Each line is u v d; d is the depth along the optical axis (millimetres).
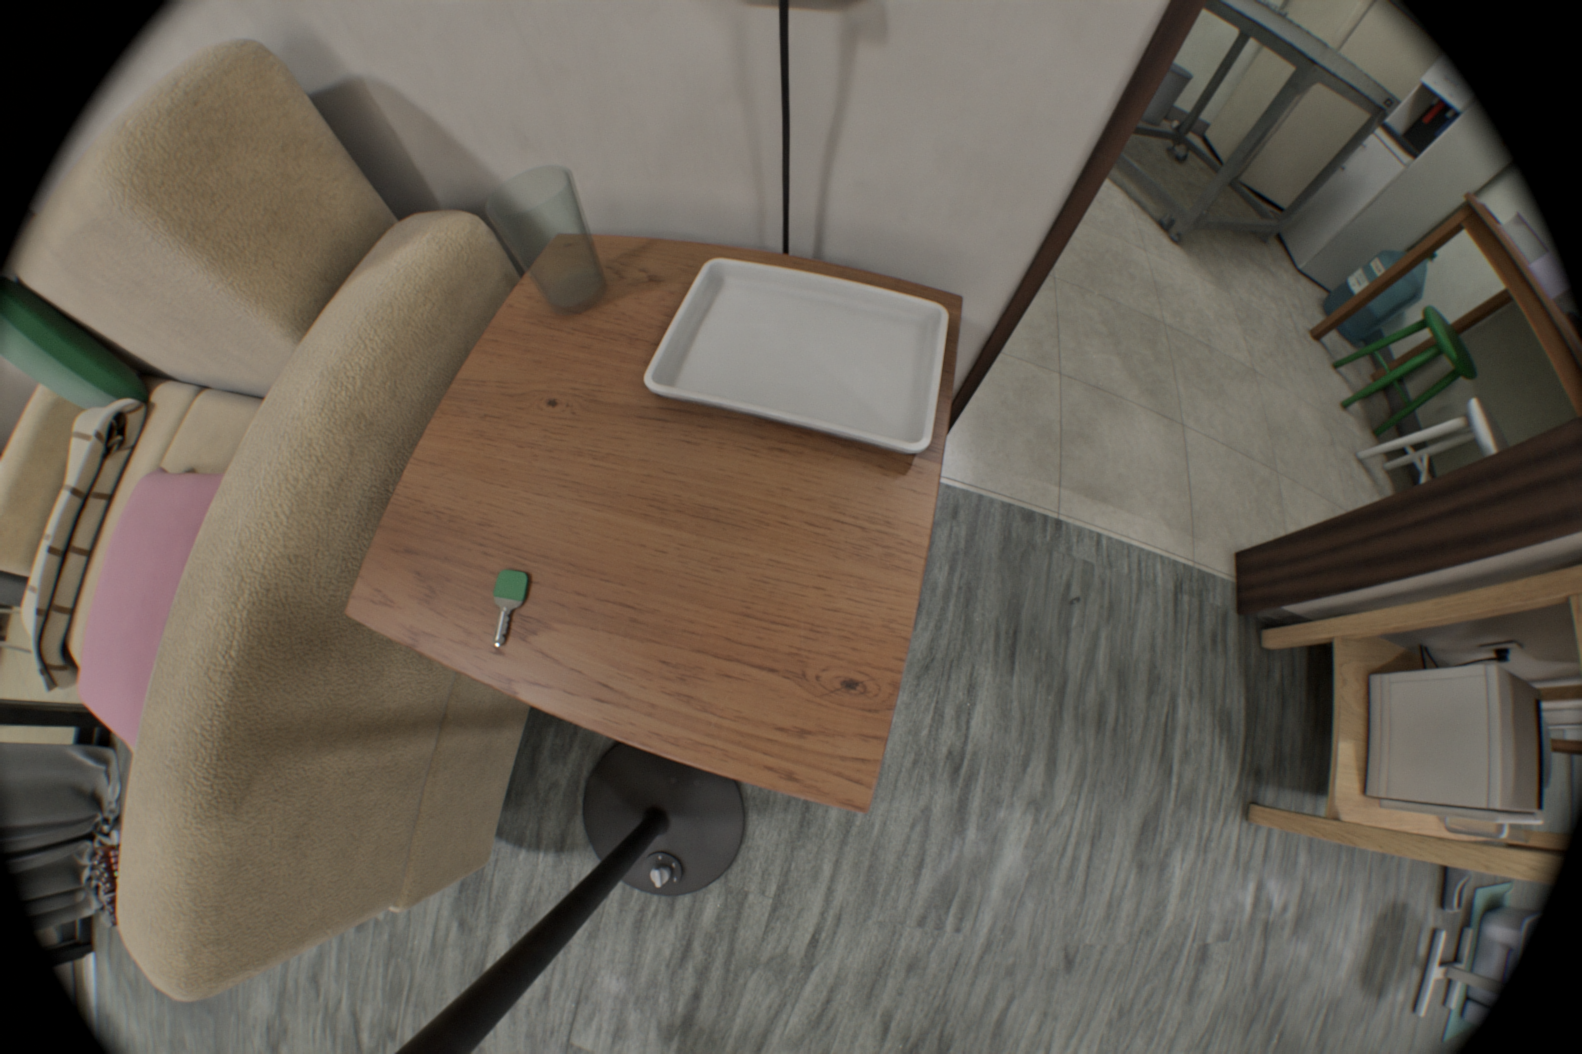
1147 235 1146
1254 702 727
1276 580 688
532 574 272
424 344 316
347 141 274
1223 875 628
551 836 675
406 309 291
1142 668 756
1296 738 699
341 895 301
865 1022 586
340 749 308
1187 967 577
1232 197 1328
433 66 214
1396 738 446
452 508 285
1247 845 641
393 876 379
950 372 315
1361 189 795
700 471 291
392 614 263
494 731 570
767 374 308
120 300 223
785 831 687
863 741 246
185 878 156
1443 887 517
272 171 190
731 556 275
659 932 634
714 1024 585
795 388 304
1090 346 973
